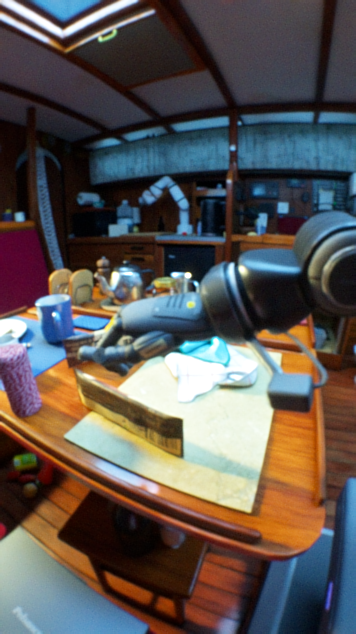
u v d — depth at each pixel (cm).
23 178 233.7
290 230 209.6
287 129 164.9
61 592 28.0
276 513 20.3
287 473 24.6
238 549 17.9
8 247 149.3
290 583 41.1
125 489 22.3
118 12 69.4
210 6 68.9
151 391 39.7
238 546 17.8
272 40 86.2
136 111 170.3
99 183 257.6
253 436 30.0
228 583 57.5
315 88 120.0
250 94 139.6
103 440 29.5
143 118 182.4
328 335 205.2
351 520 30.3
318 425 29.5
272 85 125.7
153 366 47.0
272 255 17.8
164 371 45.3
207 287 18.8
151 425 27.7
